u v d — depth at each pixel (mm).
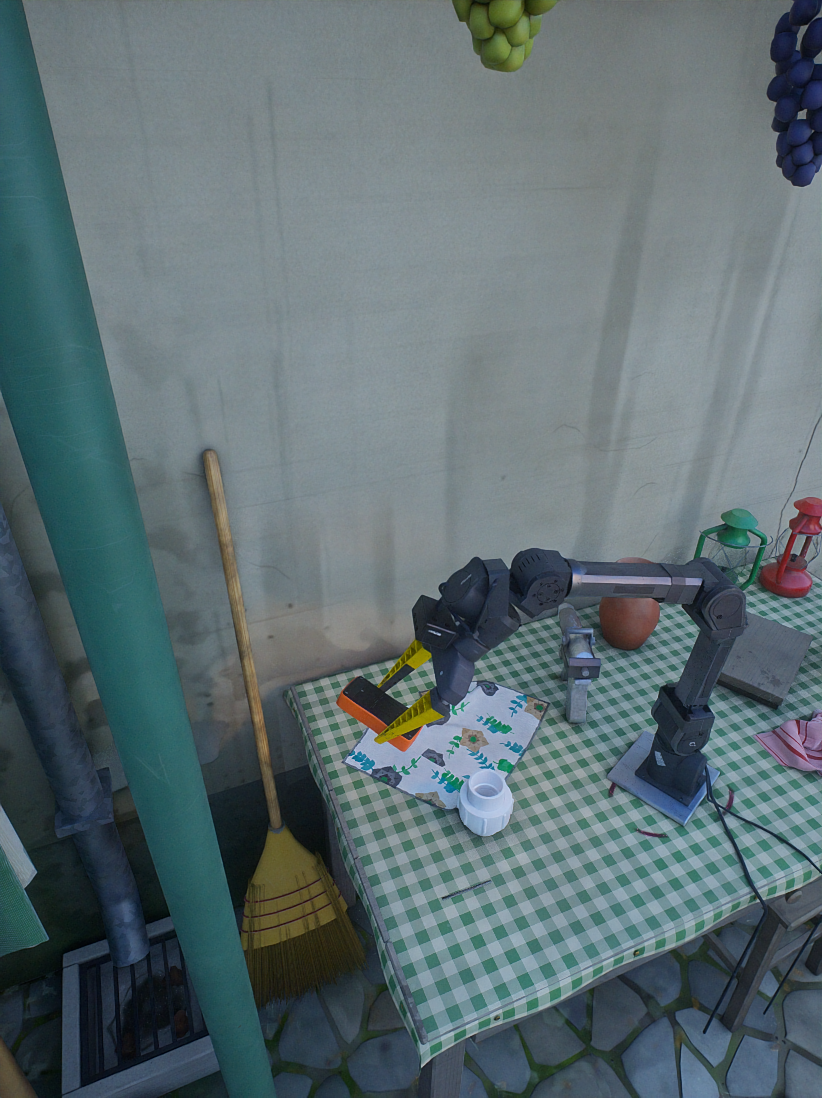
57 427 281
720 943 1576
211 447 1159
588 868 1104
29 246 248
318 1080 1504
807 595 1713
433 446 1324
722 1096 1485
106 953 1626
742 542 1577
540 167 1128
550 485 1486
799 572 1698
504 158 1099
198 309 1042
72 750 1240
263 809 1666
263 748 1368
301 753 1618
